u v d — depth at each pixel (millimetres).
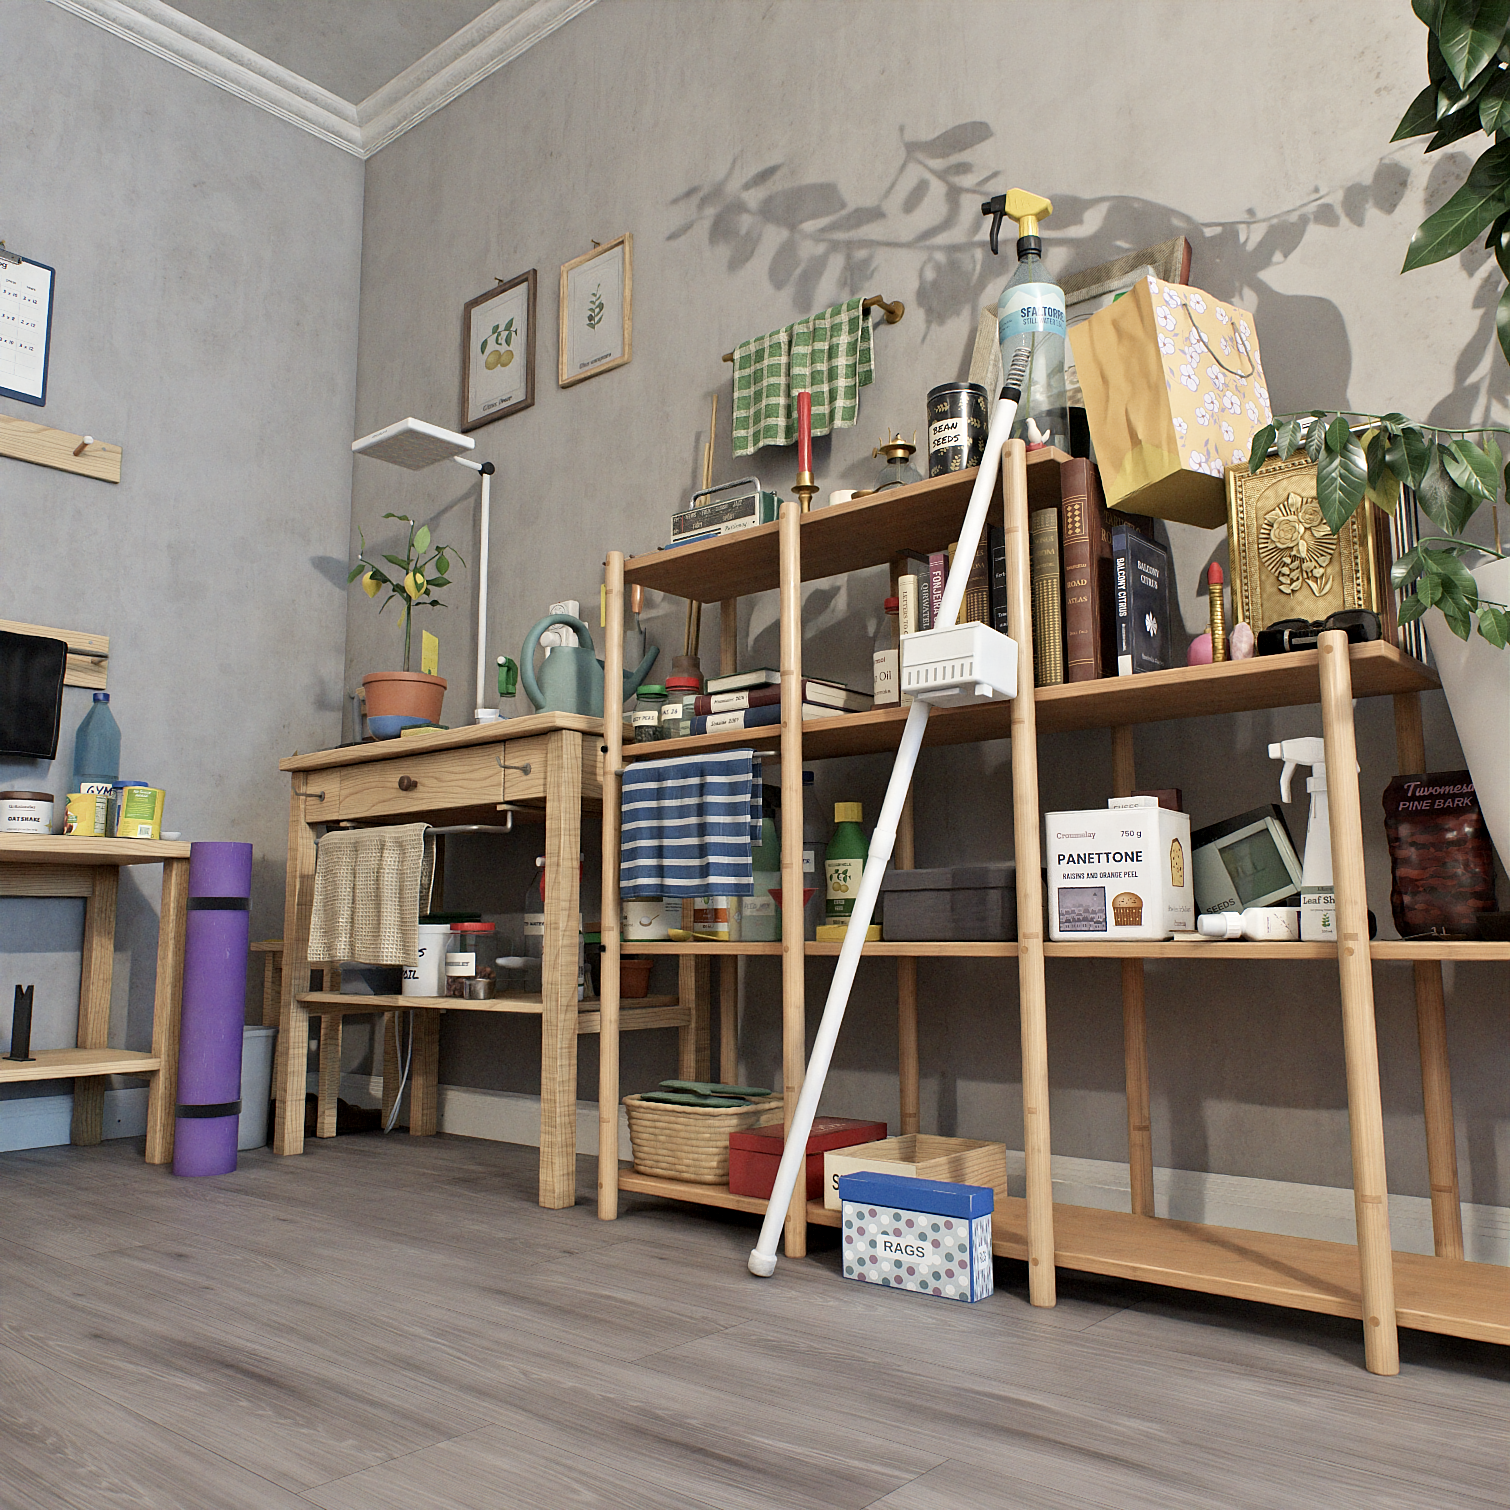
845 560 2102
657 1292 1590
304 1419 1179
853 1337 1409
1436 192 1751
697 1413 1188
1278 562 1519
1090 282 2043
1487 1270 1439
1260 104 1926
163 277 3123
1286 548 1514
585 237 2929
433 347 3281
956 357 2234
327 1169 2441
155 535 3048
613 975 2046
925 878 1798
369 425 3438
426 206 3370
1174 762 1905
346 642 3400
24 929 2751
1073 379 1992
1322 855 1401
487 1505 999
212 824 3085
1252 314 1900
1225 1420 1164
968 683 1555
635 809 2014
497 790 2291
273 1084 2991
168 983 2553
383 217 3503
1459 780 1516
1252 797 1826
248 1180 2336
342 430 3460
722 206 2650
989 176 2229
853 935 1667
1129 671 1570
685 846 1944
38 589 2839
